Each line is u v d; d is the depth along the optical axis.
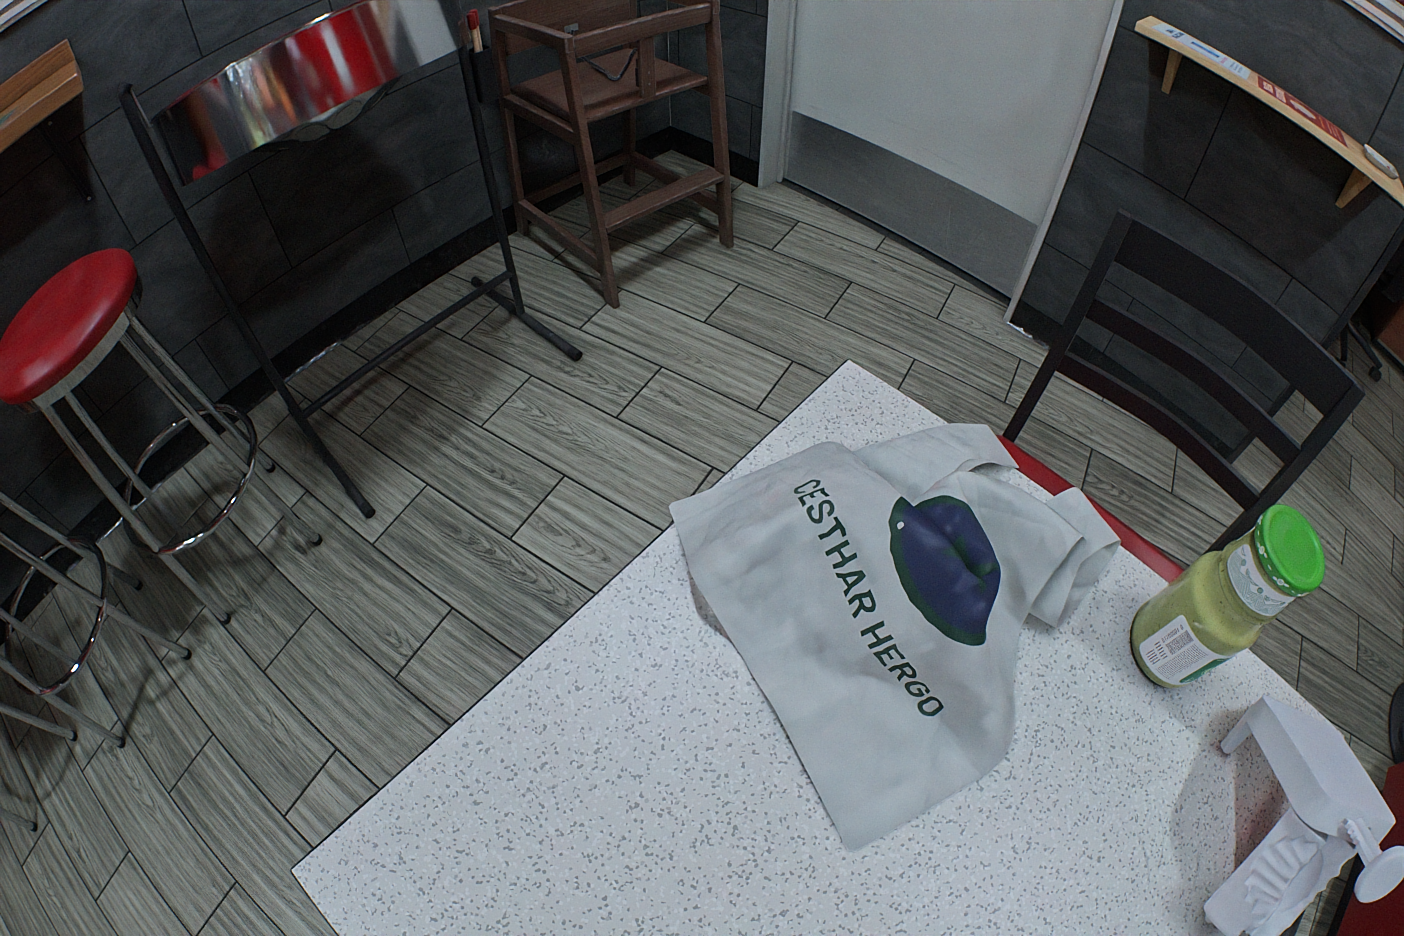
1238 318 0.572
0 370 0.644
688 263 1.809
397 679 1.168
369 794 1.040
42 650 1.143
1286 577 0.271
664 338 1.641
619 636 0.440
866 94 1.611
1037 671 0.414
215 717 1.099
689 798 0.380
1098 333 1.482
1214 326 1.201
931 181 1.662
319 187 1.358
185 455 1.458
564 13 1.386
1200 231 1.097
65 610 1.210
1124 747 0.377
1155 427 0.726
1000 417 1.494
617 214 1.556
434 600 1.260
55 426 0.740
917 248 1.857
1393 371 1.663
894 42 1.432
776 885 0.347
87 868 0.866
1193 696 0.391
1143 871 0.325
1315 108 0.713
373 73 0.746
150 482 1.402
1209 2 0.752
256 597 1.255
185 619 1.219
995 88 1.330
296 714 1.117
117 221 0.993
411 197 1.583
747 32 1.632
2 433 0.971
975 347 1.625
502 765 0.391
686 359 1.600
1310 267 0.918
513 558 1.312
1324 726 0.318
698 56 1.816
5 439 0.983
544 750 0.397
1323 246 0.866
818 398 0.551
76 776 0.980
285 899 0.910
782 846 0.361
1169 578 0.734
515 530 1.348
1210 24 0.783
